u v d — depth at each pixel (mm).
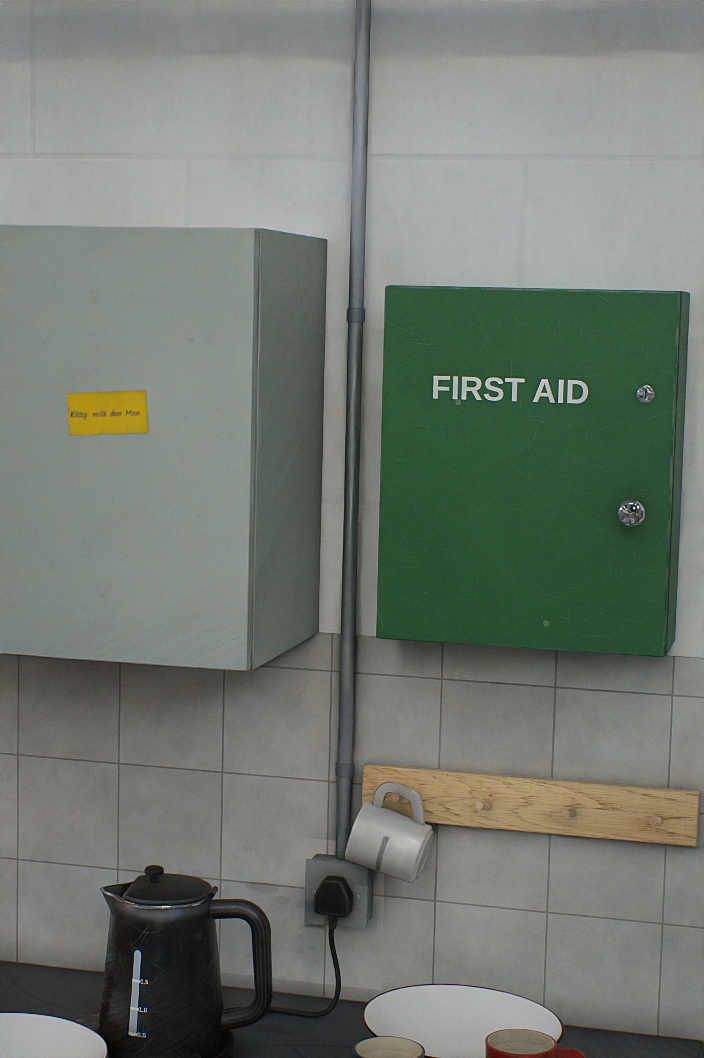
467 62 2443
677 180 2393
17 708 2678
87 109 2575
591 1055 2426
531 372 2318
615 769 2476
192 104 2538
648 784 2468
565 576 2333
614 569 2317
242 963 2633
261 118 2517
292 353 2373
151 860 2651
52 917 2697
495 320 2322
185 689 2613
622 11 2389
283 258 2314
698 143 2382
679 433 2350
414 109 2466
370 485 2531
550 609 2341
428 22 2450
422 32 2453
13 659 2672
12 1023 2360
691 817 2440
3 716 2685
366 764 2548
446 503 2360
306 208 2514
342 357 2522
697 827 2443
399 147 2476
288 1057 2395
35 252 2273
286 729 2582
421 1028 2427
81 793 2667
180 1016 2313
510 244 2453
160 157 2557
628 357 2287
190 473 2253
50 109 2588
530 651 2489
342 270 2511
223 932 2635
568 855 2503
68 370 2278
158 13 2537
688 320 2396
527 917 2526
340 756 2544
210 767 2615
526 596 2347
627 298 2280
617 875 2490
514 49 2426
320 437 2521
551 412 2317
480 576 2359
